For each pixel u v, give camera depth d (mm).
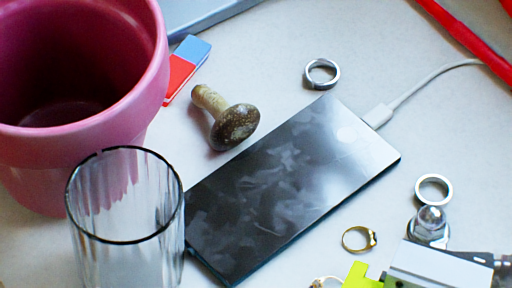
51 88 846
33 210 811
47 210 802
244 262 787
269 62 893
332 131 848
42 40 819
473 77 889
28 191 775
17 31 806
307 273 794
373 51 901
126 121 719
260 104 871
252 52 898
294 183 823
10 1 795
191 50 887
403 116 867
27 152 709
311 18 918
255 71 888
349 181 825
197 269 794
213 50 898
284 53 898
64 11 805
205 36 906
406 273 469
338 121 853
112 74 829
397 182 835
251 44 902
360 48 902
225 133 826
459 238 811
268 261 794
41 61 829
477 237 812
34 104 847
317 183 823
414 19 919
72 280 787
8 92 826
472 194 831
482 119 867
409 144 854
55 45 824
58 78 842
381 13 922
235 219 806
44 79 839
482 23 918
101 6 798
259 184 822
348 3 927
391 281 466
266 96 875
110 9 796
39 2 800
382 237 810
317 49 901
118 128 718
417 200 824
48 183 758
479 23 918
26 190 775
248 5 915
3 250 799
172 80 871
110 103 846
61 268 792
